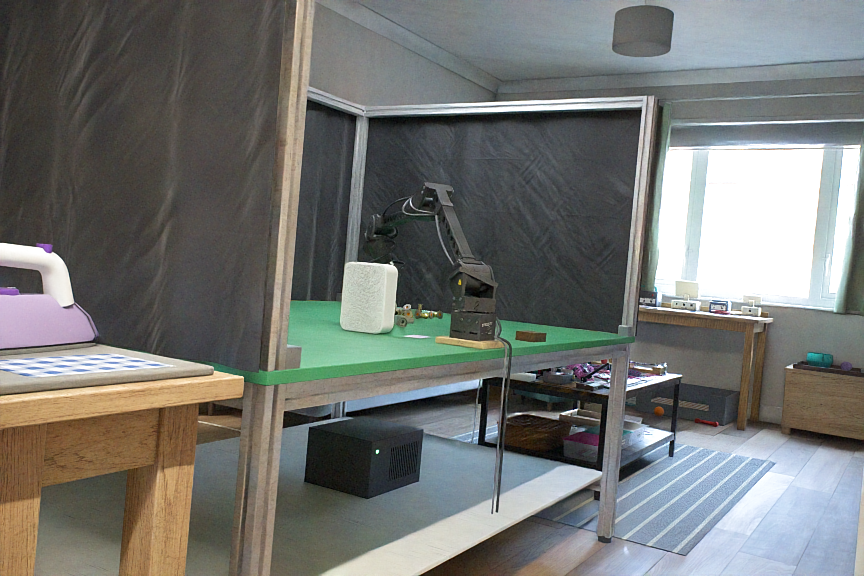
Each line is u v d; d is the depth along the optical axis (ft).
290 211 4.165
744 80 19.859
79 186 4.751
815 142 19.096
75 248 4.744
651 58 19.556
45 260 3.653
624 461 11.937
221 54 4.238
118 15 4.628
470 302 6.377
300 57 4.155
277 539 6.369
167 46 4.479
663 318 18.892
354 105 11.205
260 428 4.170
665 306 20.536
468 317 6.382
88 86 4.744
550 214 10.050
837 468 14.759
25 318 3.514
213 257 4.276
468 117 10.718
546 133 10.160
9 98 5.222
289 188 4.172
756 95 19.407
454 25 18.230
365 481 7.648
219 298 4.263
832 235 19.217
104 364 3.381
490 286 6.530
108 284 4.642
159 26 4.504
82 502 6.882
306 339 5.857
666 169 20.462
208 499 7.231
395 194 11.379
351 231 11.511
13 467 2.898
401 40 19.069
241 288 4.121
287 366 4.244
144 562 3.480
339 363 4.675
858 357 18.448
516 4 16.467
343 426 8.194
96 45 4.715
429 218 7.570
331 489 7.857
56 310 3.696
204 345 4.300
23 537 2.956
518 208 10.362
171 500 3.527
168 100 4.462
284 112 4.096
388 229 8.772
